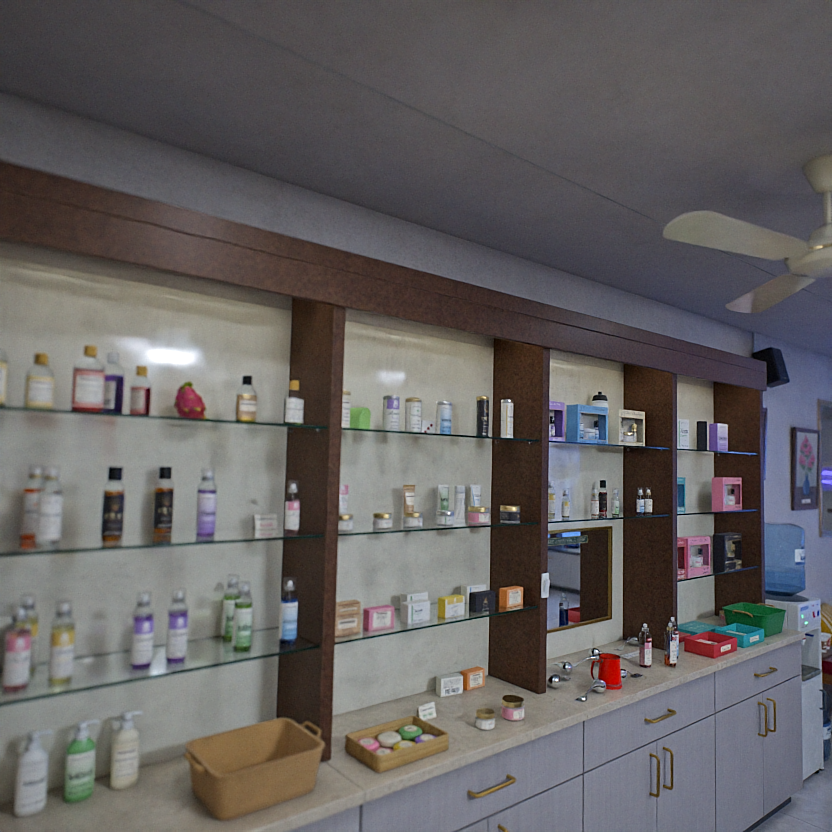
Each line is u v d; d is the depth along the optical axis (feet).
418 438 7.602
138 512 5.609
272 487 6.409
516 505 7.969
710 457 11.947
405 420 6.924
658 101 5.034
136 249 4.809
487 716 6.480
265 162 6.241
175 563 5.790
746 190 6.594
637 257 8.783
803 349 14.957
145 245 4.850
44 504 4.623
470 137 5.663
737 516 11.613
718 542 11.093
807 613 11.583
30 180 4.391
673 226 5.135
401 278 6.376
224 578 6.069
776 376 12.707
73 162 5.429
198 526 5.329
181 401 5.559
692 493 11.493
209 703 5.936
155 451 5.717
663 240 8.102
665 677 8.251
